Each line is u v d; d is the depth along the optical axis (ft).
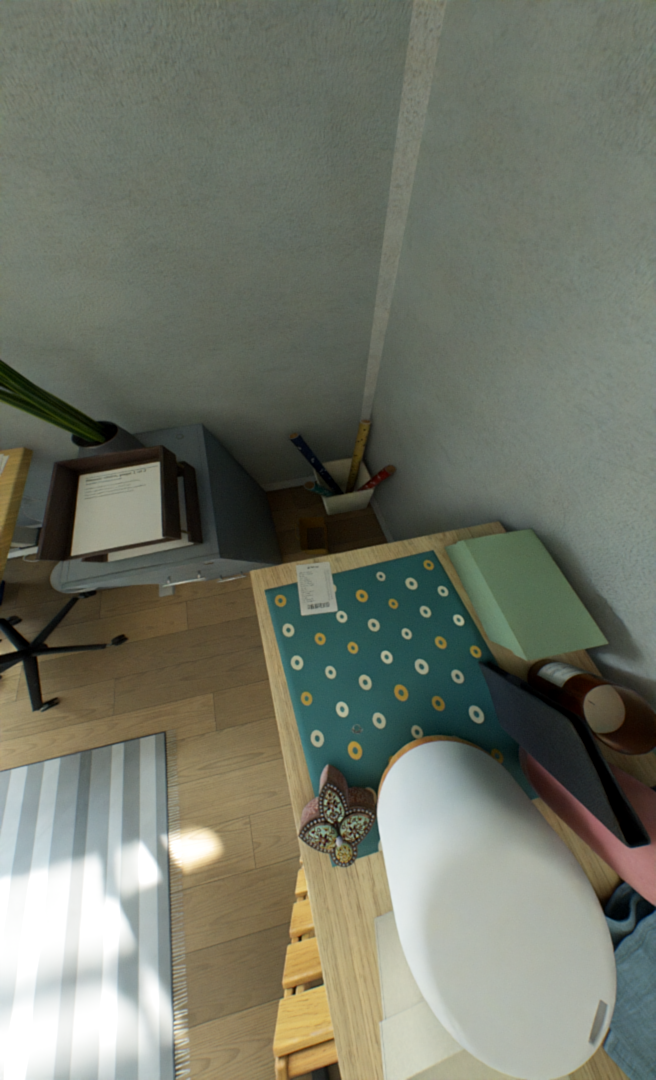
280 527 4.427
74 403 2.081
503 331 1.041
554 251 0.788
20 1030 2.304
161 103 0.922
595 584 1.013
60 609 3.889
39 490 3.229
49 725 3.275
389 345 2.031
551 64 0.664
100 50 0.816
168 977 2.417
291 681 1.067
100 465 1.941
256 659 3.564
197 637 3.695
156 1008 2.344
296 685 1.061
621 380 0.735
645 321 0.652
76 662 3.579
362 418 3.118
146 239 1.250
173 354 1.847
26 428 2.231
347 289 1.657
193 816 2.897
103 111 0.915
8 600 3.958
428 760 0.824
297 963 1.421
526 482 1.176
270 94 0.948
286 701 1.038
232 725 3.249
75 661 3.584
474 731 0.988
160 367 1.925
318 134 1.055
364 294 1.708
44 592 4.003
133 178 1.068
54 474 1.773
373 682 1.061
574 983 0.518
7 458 2.231
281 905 2.608
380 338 2.066
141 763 3.088
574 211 0.714
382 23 0.864
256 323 1.751
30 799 2.964
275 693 1.051
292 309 1.709
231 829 2.849
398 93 0.999
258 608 1.195
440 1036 0.570
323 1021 1.219
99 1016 2.330
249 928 2.548
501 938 0.542
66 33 0.784
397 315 1.773
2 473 2.167
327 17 0.837
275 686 1.061
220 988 2.397
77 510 1.798
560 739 0.700
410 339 1.715
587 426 0.858
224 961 2.463
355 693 1.046
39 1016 2.334
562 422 0.933
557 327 0.848
